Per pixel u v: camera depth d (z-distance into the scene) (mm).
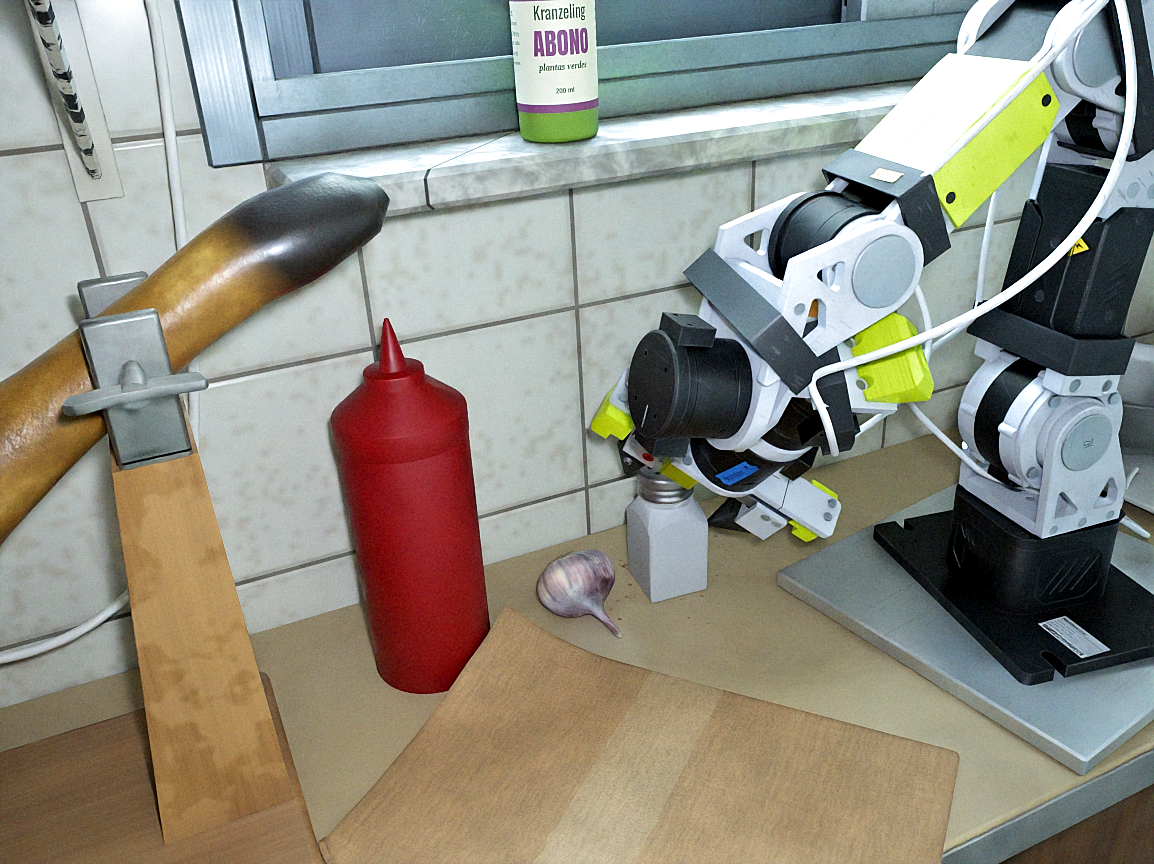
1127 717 563
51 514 613
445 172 536
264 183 592
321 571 709
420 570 589
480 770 565
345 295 639
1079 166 576
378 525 578
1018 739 570
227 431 640
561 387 736
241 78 554
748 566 742
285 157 581
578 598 667
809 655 647
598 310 724
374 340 659
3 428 408
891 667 632
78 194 547
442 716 604
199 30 537
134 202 566
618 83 651
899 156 504
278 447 659
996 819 521
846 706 602
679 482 613
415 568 588
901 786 539
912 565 694
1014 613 638
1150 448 811
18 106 525
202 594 454
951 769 548
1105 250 543
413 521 574
